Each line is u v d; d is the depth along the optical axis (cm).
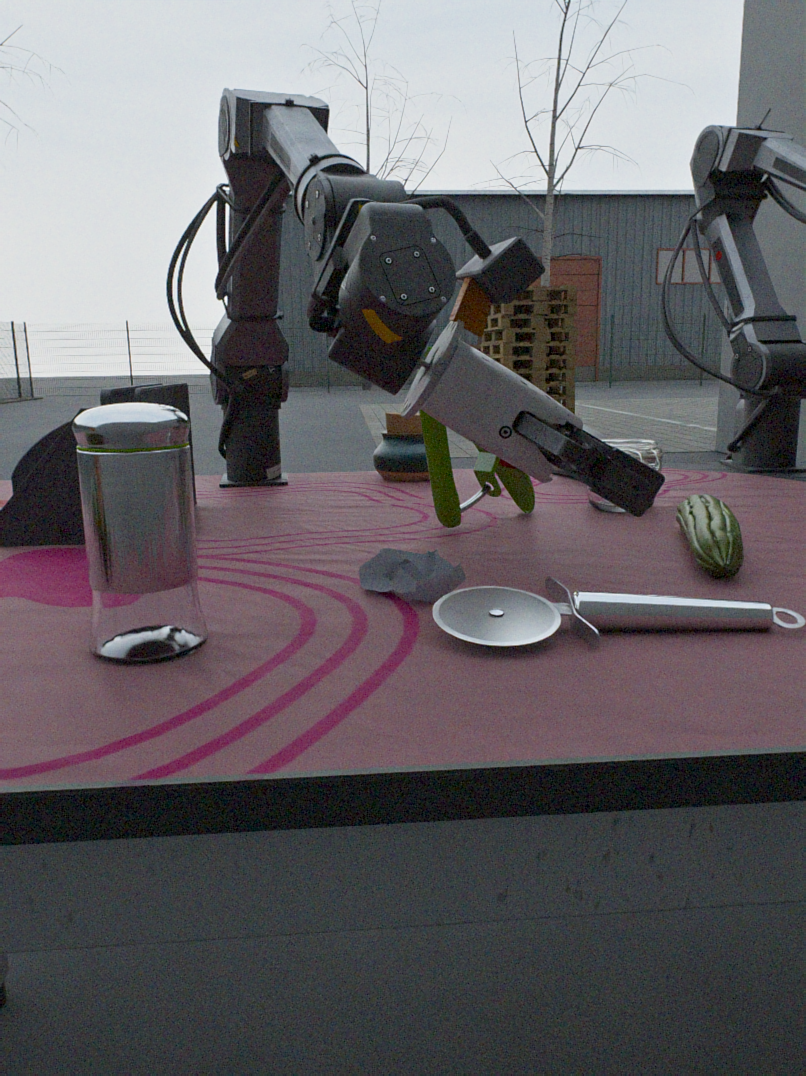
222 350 90.6
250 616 46.6
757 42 647.2
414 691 35.7
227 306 90.5
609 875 31.4
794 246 604.1
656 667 38.0
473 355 51.2
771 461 99.7
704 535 52.6
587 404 1483.1
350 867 30.5
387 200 53.1
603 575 54.1
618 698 34.7
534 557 59.2
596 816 30.8
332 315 55.2
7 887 29.6
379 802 28.9
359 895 30.8
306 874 30.4
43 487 64.6
